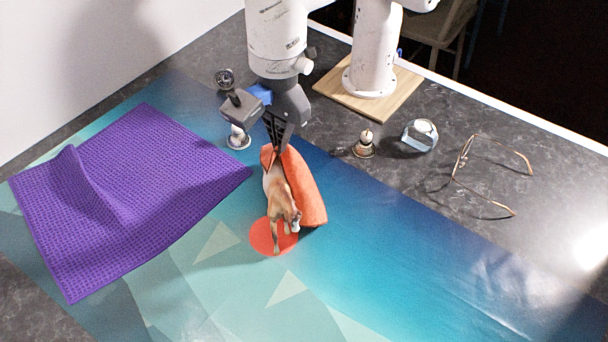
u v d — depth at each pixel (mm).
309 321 761
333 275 812
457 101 1094
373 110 1060
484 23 2815
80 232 858
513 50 2651
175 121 1039
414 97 1102
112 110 1062
